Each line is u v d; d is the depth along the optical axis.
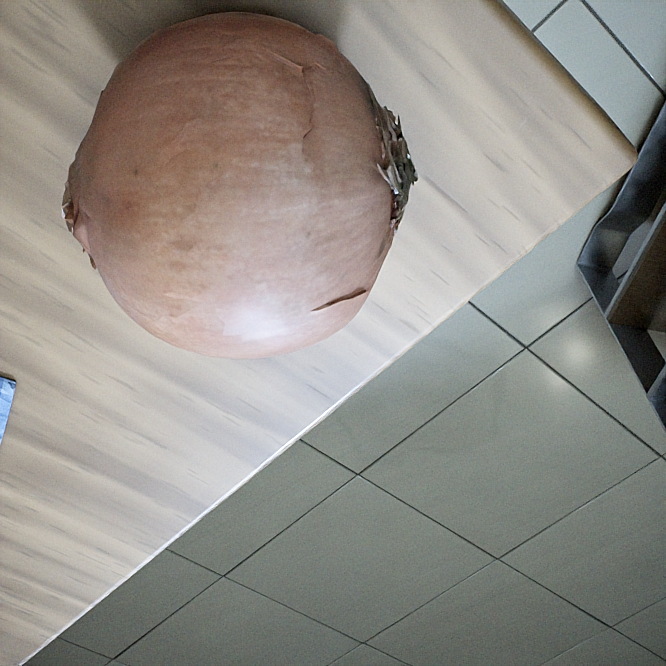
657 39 1.046
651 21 1.031
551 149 0.220
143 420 0.273
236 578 1.692
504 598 1.785
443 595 1.767
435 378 1.381
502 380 1.392
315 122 0.150
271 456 0.287
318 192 0.150
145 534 0.309
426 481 1.538
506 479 1.546
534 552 1.689
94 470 0.287
